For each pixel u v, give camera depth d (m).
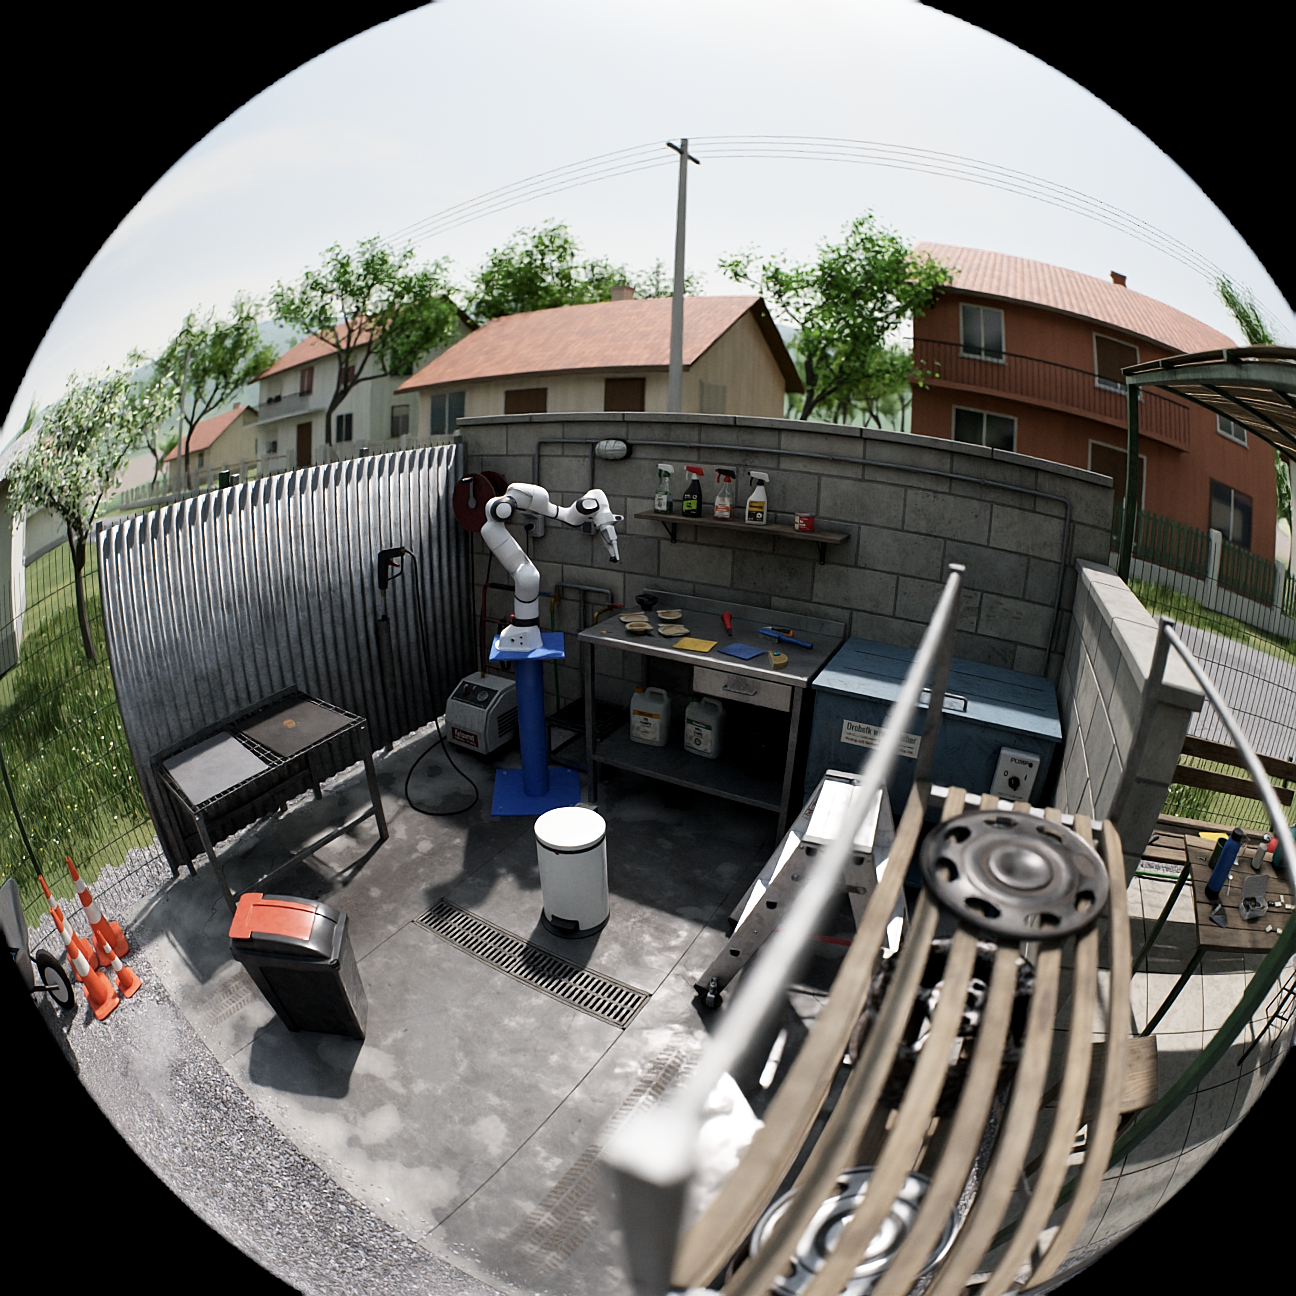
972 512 2.662
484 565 4.002
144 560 1.978
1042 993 0.742
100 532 1.693
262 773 2.263
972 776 2.297
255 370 24.577
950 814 1.200
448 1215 1.185
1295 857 0.298
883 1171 0.512
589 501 3.009
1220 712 0.622
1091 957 0.787
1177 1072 1.332
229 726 2.558
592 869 2.403
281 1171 1.096
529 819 3.203
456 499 3.675
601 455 3.304
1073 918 0.858
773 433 2.961
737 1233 0.767
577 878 2.384
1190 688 1.089
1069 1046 0.636
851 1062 1.159
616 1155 0.193
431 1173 1.336
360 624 3.322
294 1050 1.658
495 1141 1.519
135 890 2.117
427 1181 1.300
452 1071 1.765
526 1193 1.339
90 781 2.728
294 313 15.433
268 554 2.666
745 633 3.107
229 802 2.649
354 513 3.101
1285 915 1.099
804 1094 0.640
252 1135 1.188
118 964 1.490
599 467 3.429
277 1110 1.361
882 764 0.501
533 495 2.872
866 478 2.838
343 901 2.480
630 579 3.567
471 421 3.672
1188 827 2.248
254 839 2.760
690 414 3.081
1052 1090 1.375
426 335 20.258
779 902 1.924
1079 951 0.808
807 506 3.010
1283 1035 0.877
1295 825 1.301
